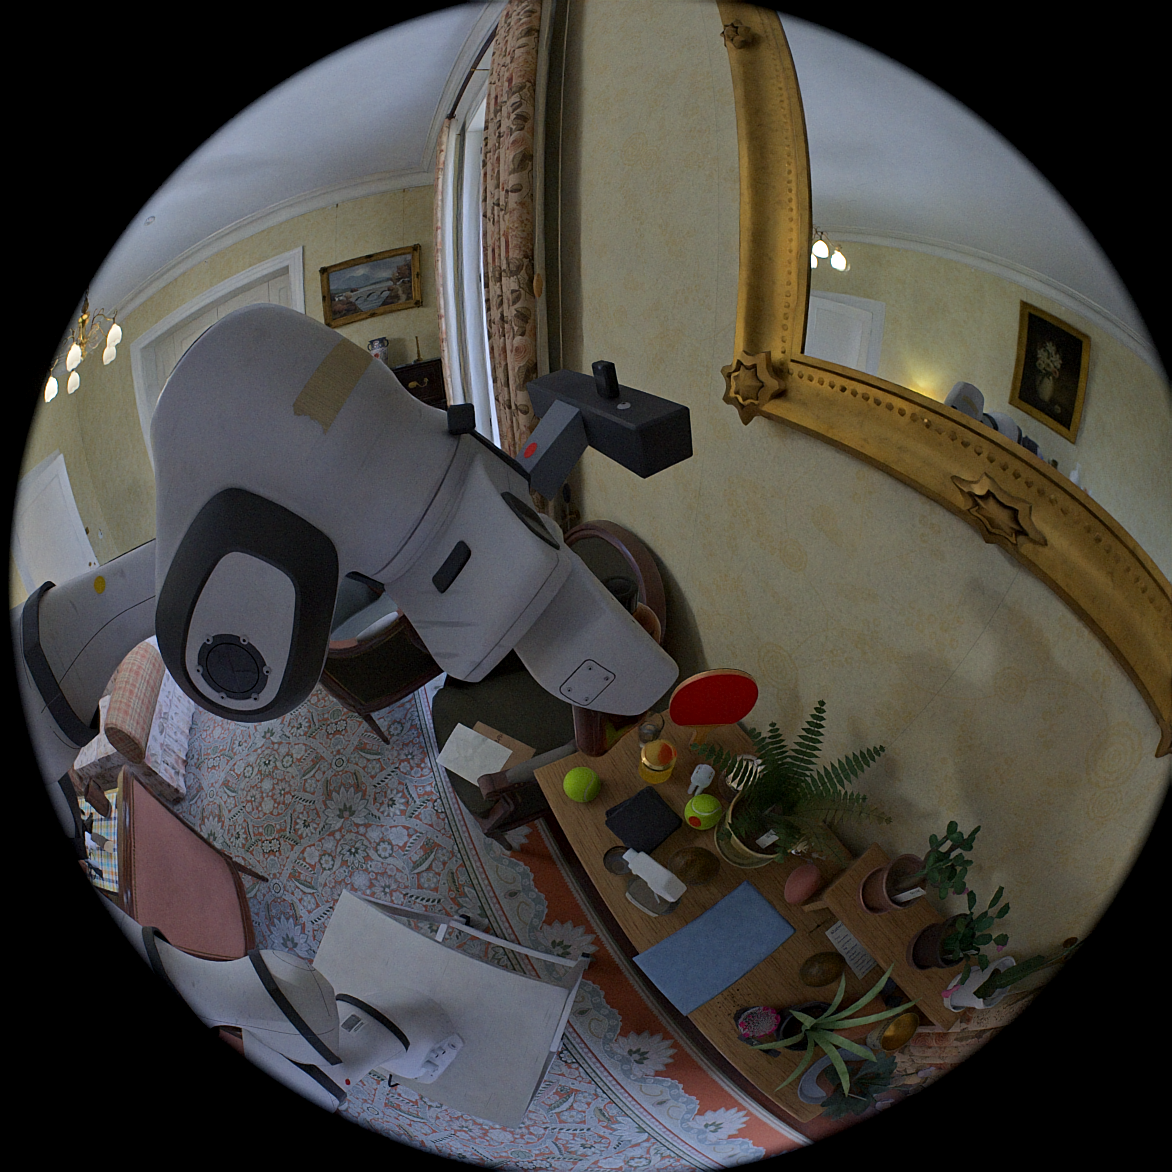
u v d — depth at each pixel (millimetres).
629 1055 494
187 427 63
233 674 93
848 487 419
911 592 372
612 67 241
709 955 392
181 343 1574
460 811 1245
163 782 749
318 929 695
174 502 70
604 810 626
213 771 1069
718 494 656
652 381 705
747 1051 218
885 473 363
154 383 1503
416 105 718
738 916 445
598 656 170
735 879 504
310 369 90
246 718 103
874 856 407
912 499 340
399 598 152
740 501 612
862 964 305
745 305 385
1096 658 133
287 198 1182
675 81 212
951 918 216
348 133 718
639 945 419
